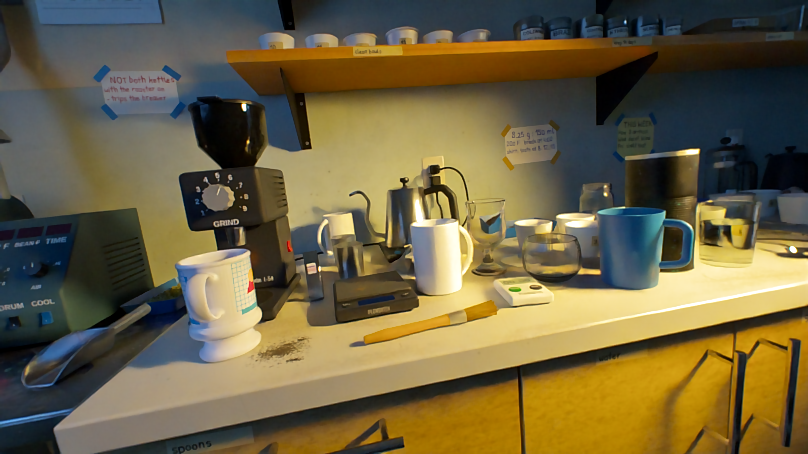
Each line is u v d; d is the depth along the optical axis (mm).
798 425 539
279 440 381
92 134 875
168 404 331
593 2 1072
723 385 496
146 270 839
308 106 961
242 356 412
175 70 889
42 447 962
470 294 542
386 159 1024
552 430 450
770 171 1114
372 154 1014
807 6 1222
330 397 358
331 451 395
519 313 454
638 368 462
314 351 407
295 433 384
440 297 542
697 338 473
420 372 373
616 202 1194
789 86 1259
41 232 630
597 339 410
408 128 1022
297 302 586
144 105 885
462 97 1039
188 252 959
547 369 434
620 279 501
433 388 408
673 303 438
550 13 1052
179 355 432
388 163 1026
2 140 761
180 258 957
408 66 813
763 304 452
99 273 683
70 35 837
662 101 1169
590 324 407
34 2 814
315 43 794
